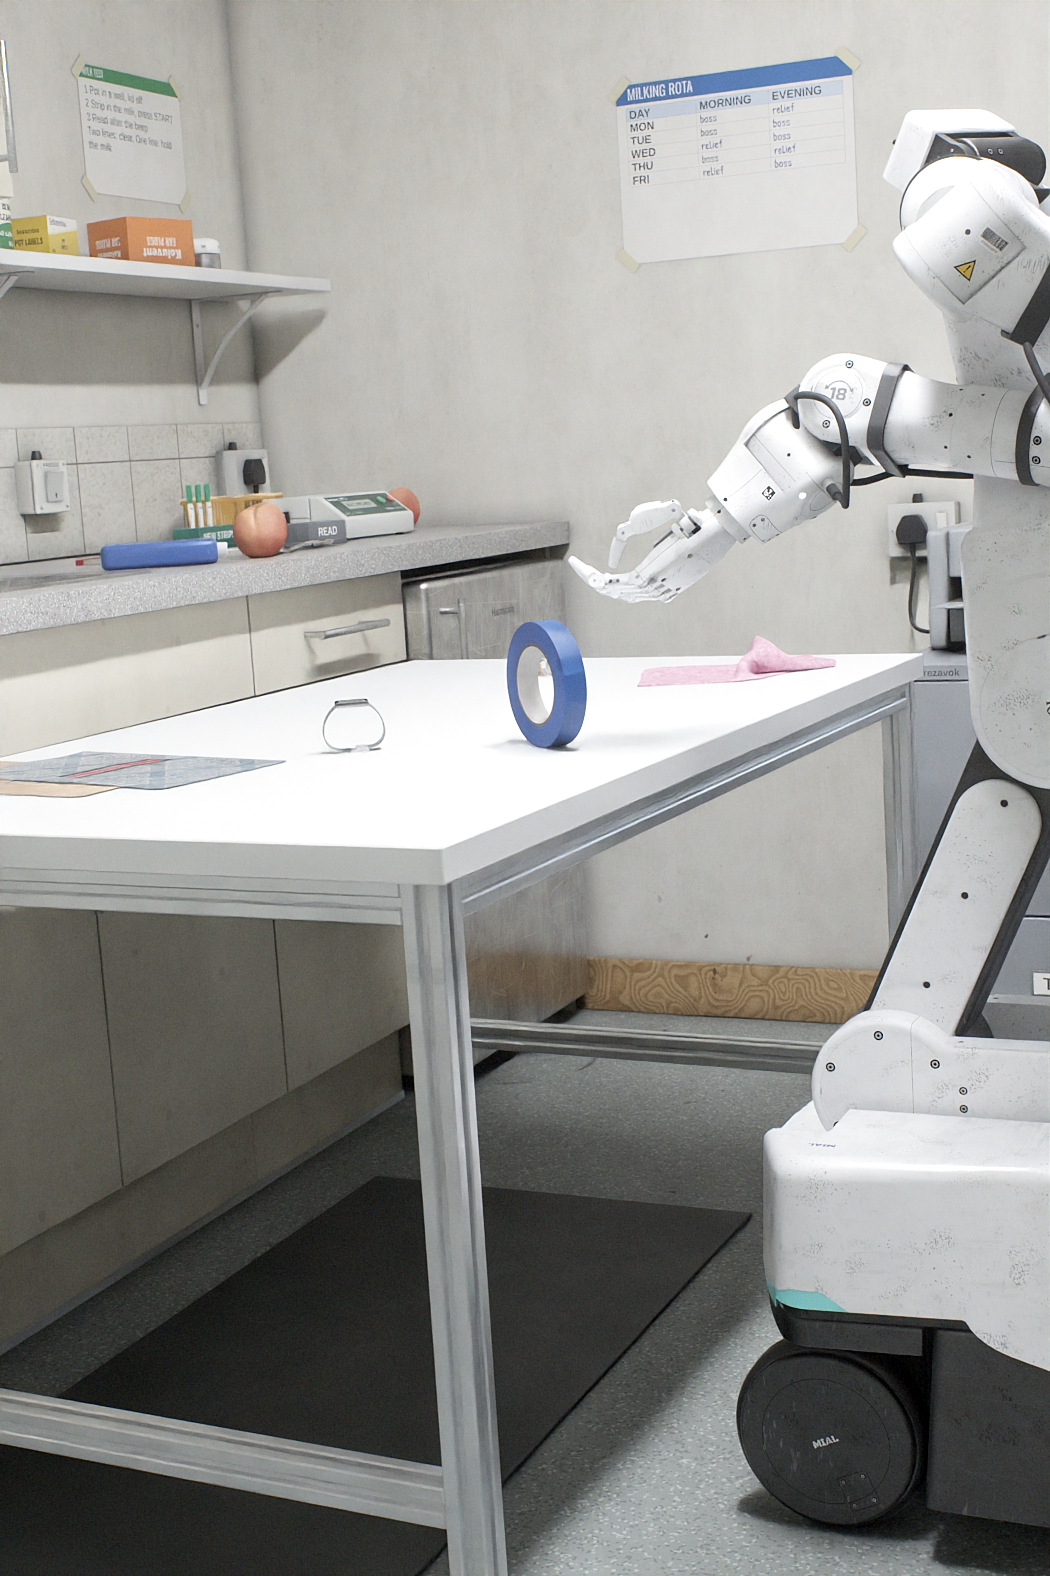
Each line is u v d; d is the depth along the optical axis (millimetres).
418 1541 2051
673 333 3697
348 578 3105
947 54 3426
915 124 1977
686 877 3860
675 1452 2210
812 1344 1972
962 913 2064
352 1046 3210
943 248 1756
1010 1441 1911
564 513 3839
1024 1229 1903
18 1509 2164
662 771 1978
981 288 1769
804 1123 2233
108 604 2573
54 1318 2657
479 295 3836
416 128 3833
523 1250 2781
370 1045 3261
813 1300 1961
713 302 3657
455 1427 1697
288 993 3040
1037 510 1942
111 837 1733
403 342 3915
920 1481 1994
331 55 3878
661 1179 3032
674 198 3653
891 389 1930
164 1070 2760
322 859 1645
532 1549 2032
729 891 3829
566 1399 2337
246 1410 2359
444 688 2688
